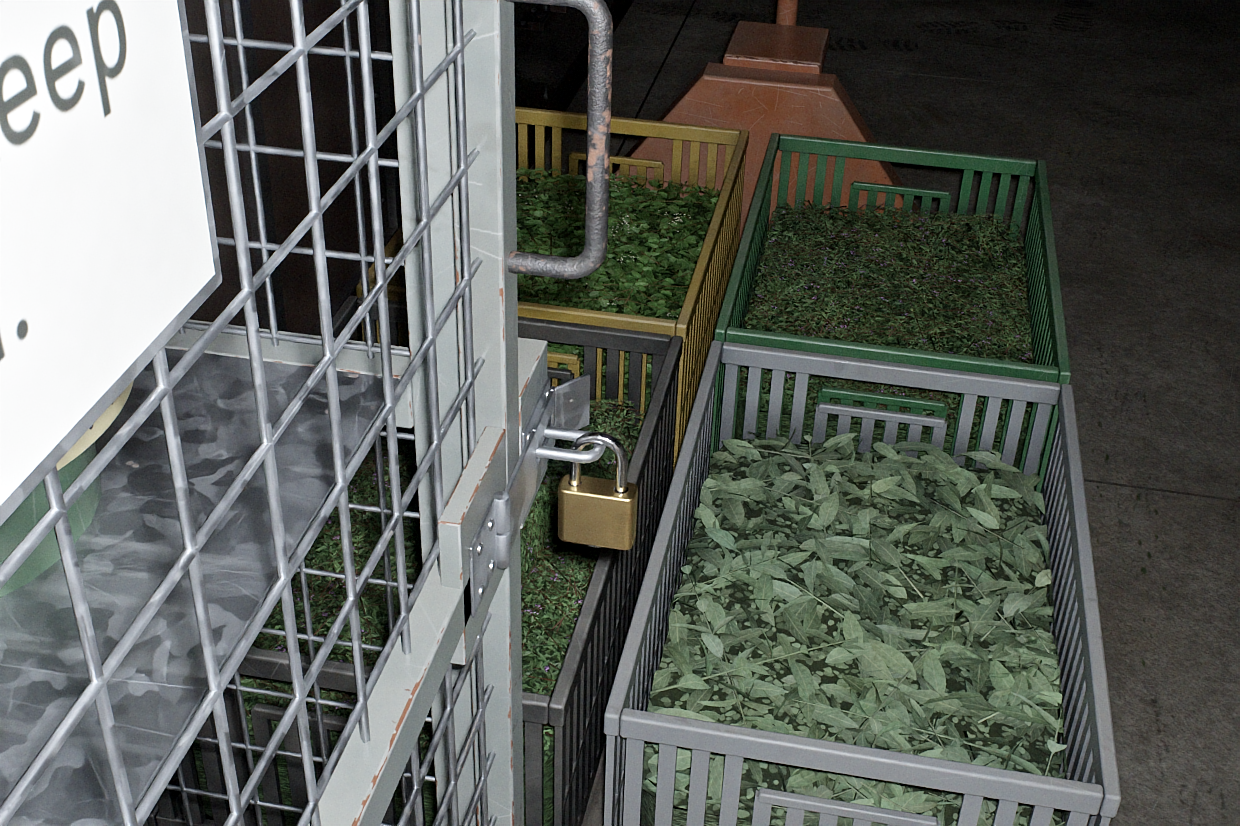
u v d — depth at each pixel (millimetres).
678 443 1643
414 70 509
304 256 2135
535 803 1140
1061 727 1182
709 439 1576
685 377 1625
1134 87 3282
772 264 1886
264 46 639
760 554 1359
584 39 3446
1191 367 2258
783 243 1907
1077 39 3548
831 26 3577
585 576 1360
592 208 611
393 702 571
